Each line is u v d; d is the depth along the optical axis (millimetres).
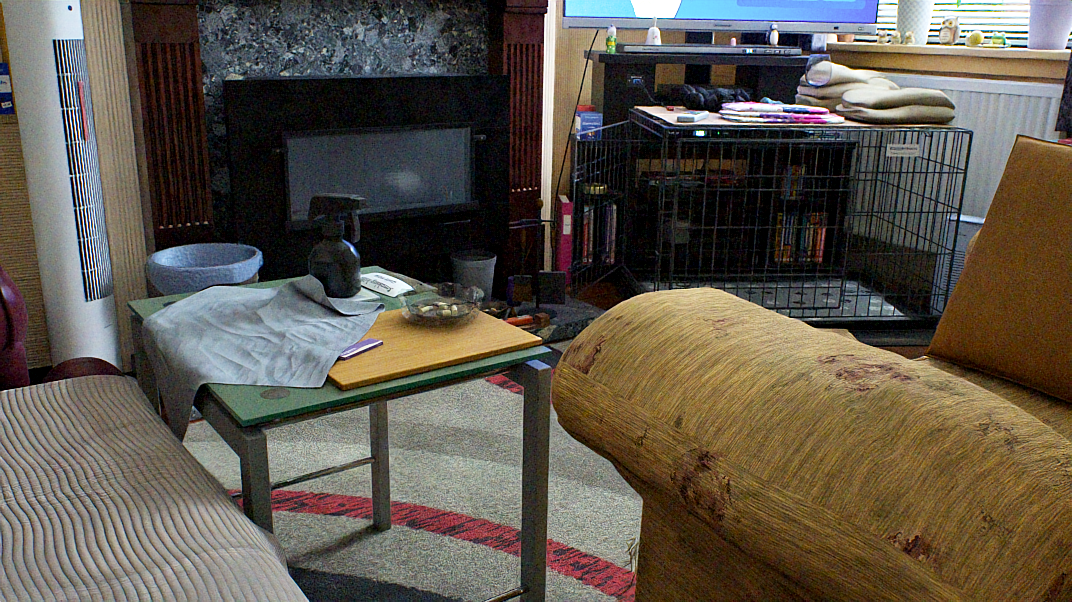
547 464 1266
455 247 2768
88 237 2145
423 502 1839
